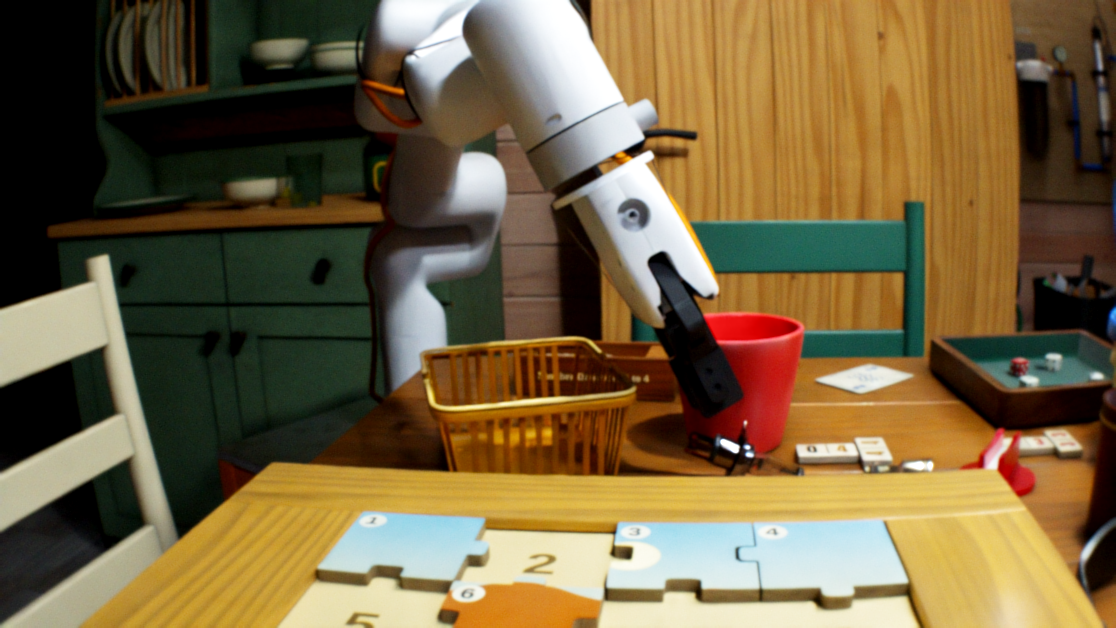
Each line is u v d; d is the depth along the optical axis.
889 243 1.041
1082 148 2.890
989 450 0.563
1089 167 2.815
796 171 1.711
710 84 1.673
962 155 1.717
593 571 0.426
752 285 1.751
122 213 1.821
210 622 0.361
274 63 1.905
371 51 0.852
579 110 0.548
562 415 0.800
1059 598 0.326
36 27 4.417
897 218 1.737
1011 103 1.699
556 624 0.364
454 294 1.689
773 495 0.485
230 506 0.492
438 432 0.766
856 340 1.056
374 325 1.261
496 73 0.559
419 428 0.778
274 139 2.105
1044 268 3.033
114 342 0.813
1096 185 2.903
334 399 1.749
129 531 1.929
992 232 1.751
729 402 0.587
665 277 0.548
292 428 1.315
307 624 0.378
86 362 1.856
